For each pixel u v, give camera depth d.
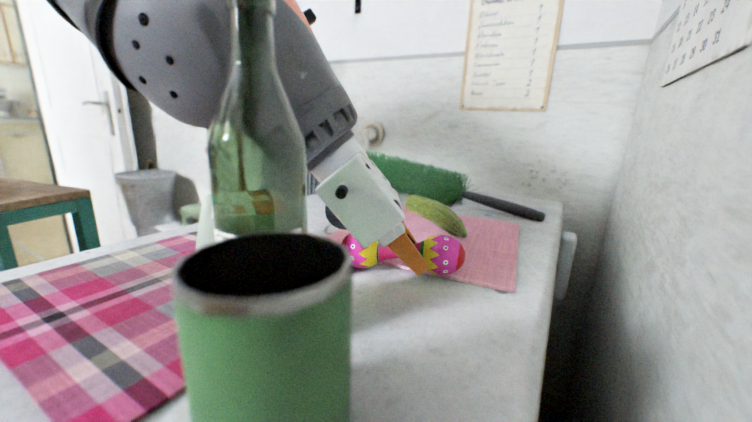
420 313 0.299
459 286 0.353
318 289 0.122
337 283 0.131
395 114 1.015
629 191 0.610
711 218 0.266
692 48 0.386
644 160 0.539
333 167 0.314
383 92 1.020
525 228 0.565
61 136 1.900
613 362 0.485
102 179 1.784
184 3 0.223
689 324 0.268
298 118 0.281
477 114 0.893
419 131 0.987
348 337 0.152
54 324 0.256
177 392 0.200
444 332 0.274
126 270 0.348
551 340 0.922
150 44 0.230
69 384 0.201
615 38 0.715
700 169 0.306
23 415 0.184
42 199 0.633
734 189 0.239
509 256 0.429
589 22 0.732
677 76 0.426
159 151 1.751
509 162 0.878
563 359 0.916
